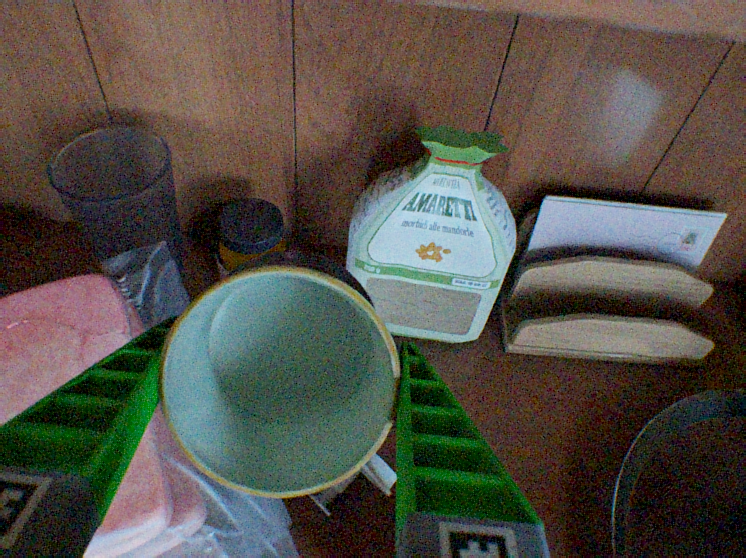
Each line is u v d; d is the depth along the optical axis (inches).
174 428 6.88
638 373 19.88
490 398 18.78
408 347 7.70
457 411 6.56
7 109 18.08
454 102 17.08
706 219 18.84
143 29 15.70
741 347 20.99
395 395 7.04
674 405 18.19
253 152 19.02
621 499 16.18
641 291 19.68
